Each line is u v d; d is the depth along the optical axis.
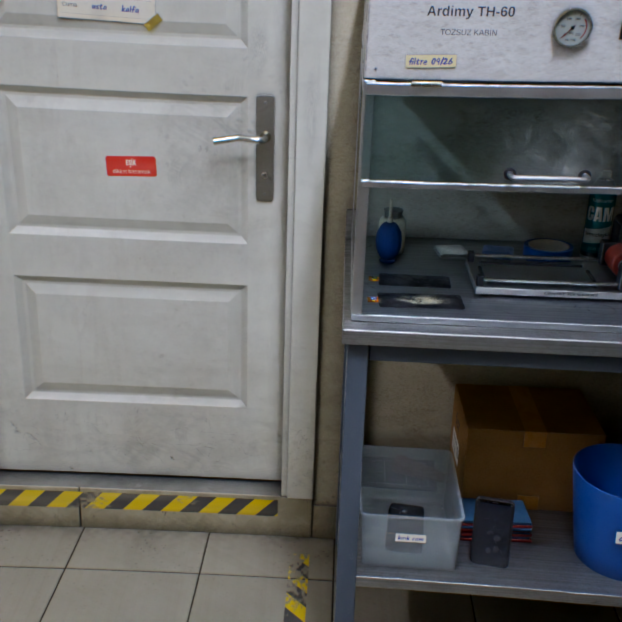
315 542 2.462
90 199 2.222
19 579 2.310
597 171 2.034
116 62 2.095
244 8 2.042
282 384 2.381
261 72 2.085
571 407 2.144
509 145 2.021
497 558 1.909
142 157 2.175
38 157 2.190
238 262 2.260
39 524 2.504
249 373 2.374
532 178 1.521
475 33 1.483
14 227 2.265
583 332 1.663
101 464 2.500
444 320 1.671
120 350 2.371
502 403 2.151
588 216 1.973
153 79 2.104
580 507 1.900
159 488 2.464
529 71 1.500
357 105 2.048
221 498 2.445
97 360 2.385
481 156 2.033
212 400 2.419
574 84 1.551
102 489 2.454
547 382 2.278
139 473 2.505
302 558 2.397
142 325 2.341
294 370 2.287
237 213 2.223
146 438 2.463
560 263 1.906
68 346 2.374
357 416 1.732
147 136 2.157
